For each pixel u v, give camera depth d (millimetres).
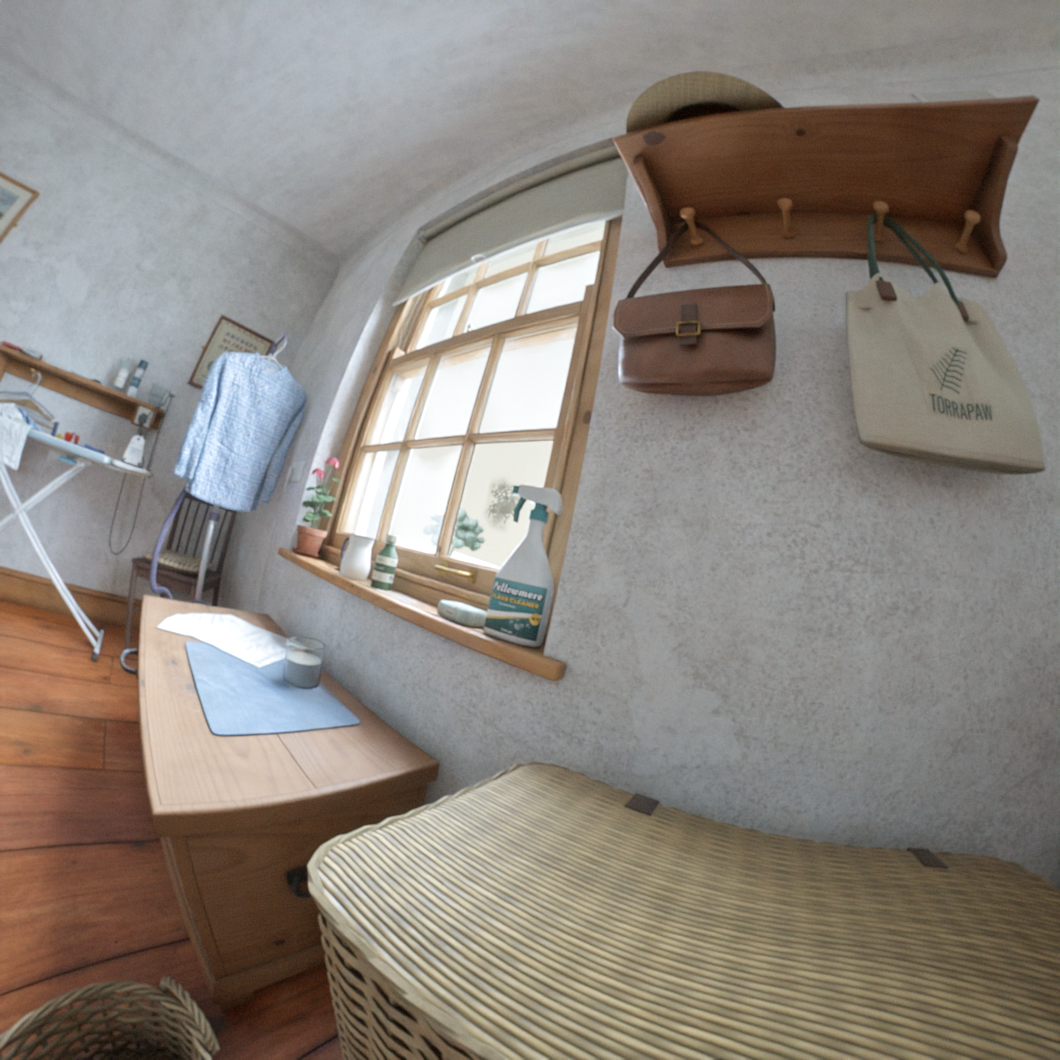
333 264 1939
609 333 609
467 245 1152
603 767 442
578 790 328
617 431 556
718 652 404
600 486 552
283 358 1854
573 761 467
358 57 559
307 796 323
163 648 489
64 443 643
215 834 224
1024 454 151
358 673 782
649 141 388
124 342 1016
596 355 731
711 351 397
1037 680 128
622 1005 75
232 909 204
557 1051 51
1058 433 138
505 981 93
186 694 398
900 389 259
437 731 614
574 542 555
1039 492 162
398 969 90
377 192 1373
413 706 661
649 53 515
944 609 245
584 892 172
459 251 1171
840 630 325
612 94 737
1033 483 170
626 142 403
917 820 181
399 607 699
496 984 90
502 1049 52
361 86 709
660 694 430
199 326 1368
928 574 268
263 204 1335
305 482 1212
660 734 415
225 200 1182
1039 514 161
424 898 148
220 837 228
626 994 82
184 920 200
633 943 121
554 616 544
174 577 1138
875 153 205
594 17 415
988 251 170
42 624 666
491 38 535
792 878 158
